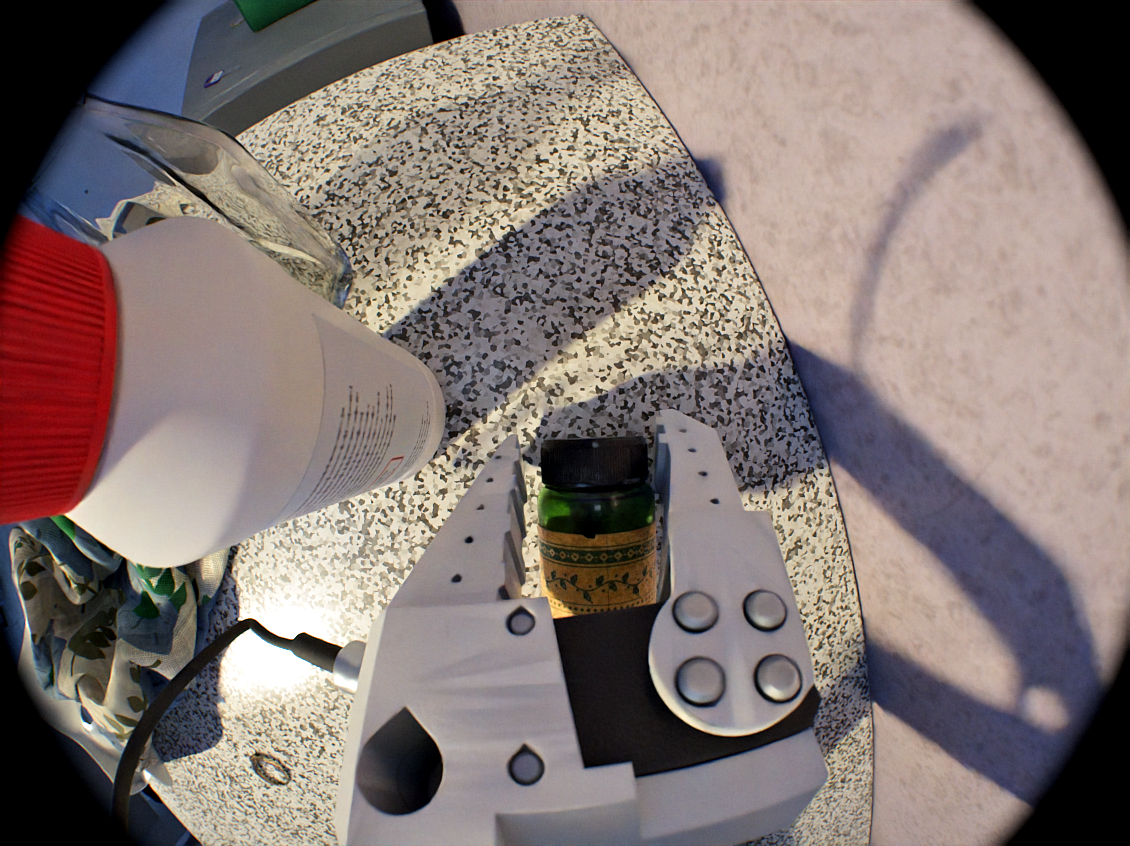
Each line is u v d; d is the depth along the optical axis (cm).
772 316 13.0
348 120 11.4
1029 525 5.7
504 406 12.1
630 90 12.4
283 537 11.4
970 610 8.0
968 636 8.1
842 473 13.1
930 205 5.8
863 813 14.4
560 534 9.3
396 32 25.2
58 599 7.6
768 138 9.2
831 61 5.7
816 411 13.4
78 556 7.9
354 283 11.6
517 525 9.3
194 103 21.2
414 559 11.9
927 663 10.2
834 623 13.4
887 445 10.3
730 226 12.9
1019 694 5.7
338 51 24.2
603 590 9.0
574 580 9.2
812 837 13.9
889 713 12.9
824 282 10.3
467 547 7.3
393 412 7.0
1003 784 5.3
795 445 13.1
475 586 6.4
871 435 10.9
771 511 13.0
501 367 12.1
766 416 13.0
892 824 12.5
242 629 6.3
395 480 9.9
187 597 10.0
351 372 5.2
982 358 6.1
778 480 13.0
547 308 12.2
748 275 12.9
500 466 9.7
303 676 11.4
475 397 12.0
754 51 7.5
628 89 12.4
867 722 13.9
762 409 12.9
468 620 5.2
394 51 27.5
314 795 11.3
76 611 8.4
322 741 11.5
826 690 13.5
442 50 11.6
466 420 12.0
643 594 9.4
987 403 6.4
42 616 6.2
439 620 5.2
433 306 11.9
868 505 12.1
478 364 12.0
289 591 11.4
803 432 13.1
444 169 11.8
